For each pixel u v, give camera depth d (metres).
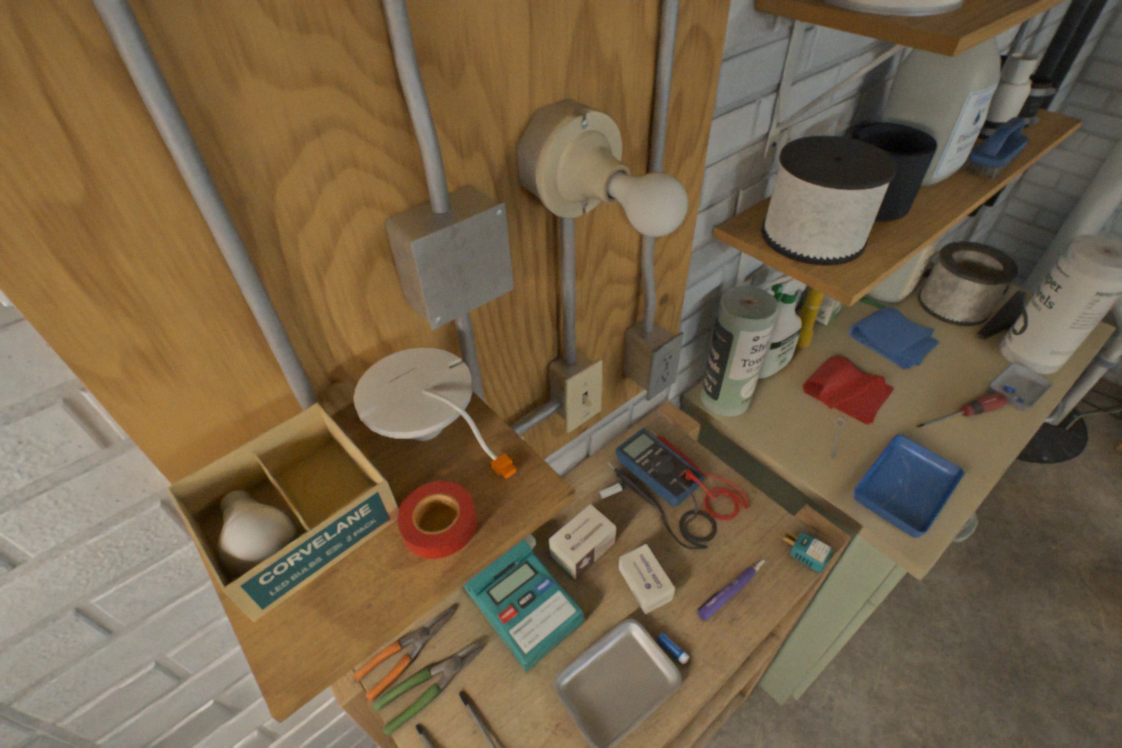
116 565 0.587
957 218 1.003
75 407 0.487
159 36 0.376
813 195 0.852
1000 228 2.520
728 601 0.926
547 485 0.564
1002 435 1.183
